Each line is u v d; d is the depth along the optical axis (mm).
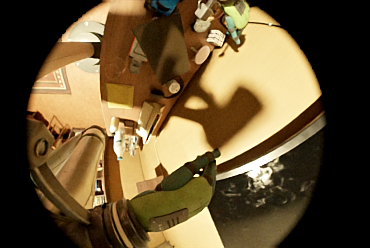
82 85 513
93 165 91
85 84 530
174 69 259
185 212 55
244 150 210
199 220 324
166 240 763
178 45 181
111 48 142
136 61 182
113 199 868
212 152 108
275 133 131
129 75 264
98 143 143
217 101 291
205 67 318
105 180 858
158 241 709
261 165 125
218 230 172
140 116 490
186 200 59
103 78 215
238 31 87
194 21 134
